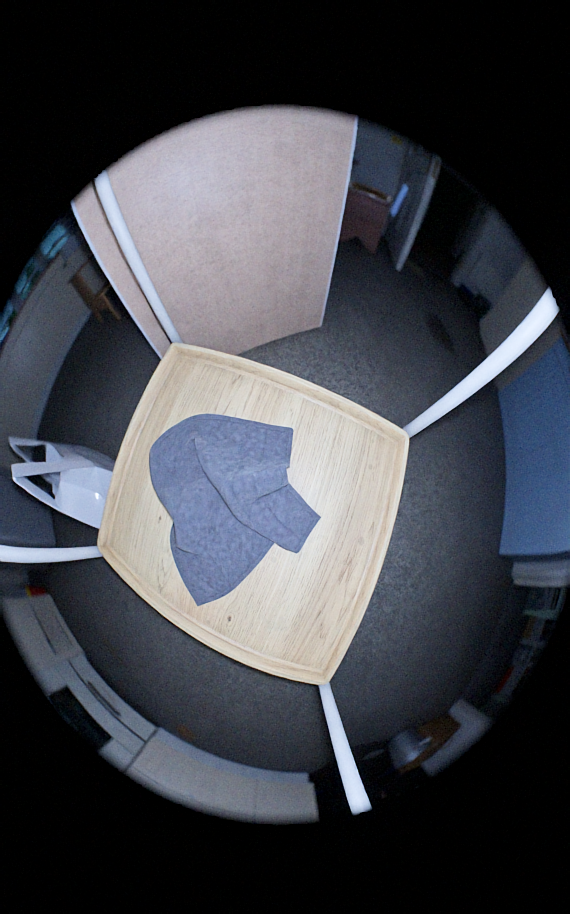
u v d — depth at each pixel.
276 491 0.306
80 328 0.786
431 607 0.478
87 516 0.279
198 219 0.193
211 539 0.304
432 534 0.532
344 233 0.826
